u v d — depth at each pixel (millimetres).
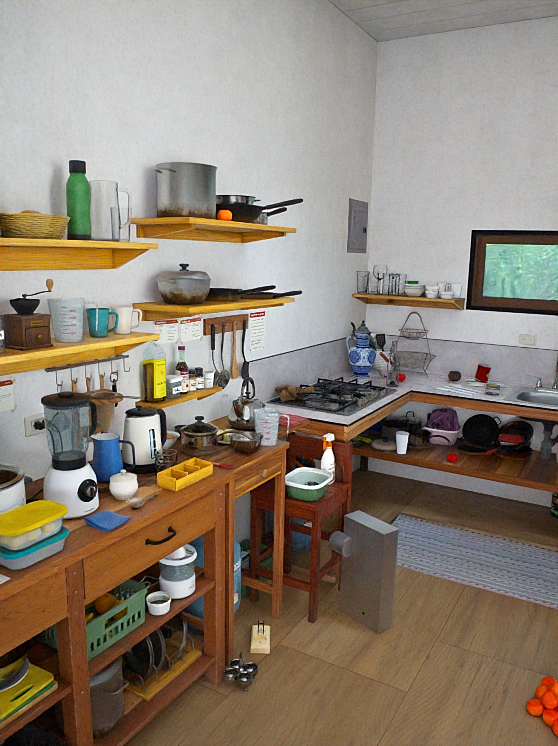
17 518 1559
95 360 2293
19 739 1870
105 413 2066
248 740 2120
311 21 3440
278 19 3144
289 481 2870
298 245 3607
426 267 4342
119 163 2318
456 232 4196
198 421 2530
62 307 2000
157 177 2395
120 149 2313
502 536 3698
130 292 2452
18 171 1944
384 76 4283
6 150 1897
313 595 2807
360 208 4299
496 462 3870
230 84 2858
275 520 2775
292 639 2711
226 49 2799
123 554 1838
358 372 4154
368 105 4252
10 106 1889
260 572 2958
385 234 4461
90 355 2275
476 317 4215
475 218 4116
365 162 4315
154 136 2463
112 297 2370
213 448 2514
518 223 3980
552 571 3324
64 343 2015
